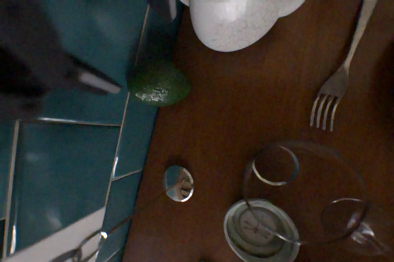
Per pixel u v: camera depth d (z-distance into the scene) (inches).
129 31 6.70
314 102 6.52
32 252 2.85
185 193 9.08
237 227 7.70
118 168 8.77
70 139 5.84
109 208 9.14
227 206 8.29
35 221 5.56
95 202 7.95
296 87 6.88
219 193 8.48
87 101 5.99
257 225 7.33
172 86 7.05
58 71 1.98
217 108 8.48
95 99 6.26
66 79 2.11
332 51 6.31
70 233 3.51
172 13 3.51
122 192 9.82
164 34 8.80
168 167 9.81
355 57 6.00
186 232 9.41
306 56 6.70
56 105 5.08
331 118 6.08
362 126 5.94
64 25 4.61
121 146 8.46
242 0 4.98
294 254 6.20
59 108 5.19
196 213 9.10
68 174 6.18
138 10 6.78
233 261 8.17
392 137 5.58
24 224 5.26
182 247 9.54
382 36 5.66
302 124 6.80
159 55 8.97
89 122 6.39
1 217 4.62
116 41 6.30
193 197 9.18
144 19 7.28
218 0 5.11
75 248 3.77
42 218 5.75
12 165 4.57
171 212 9.87
